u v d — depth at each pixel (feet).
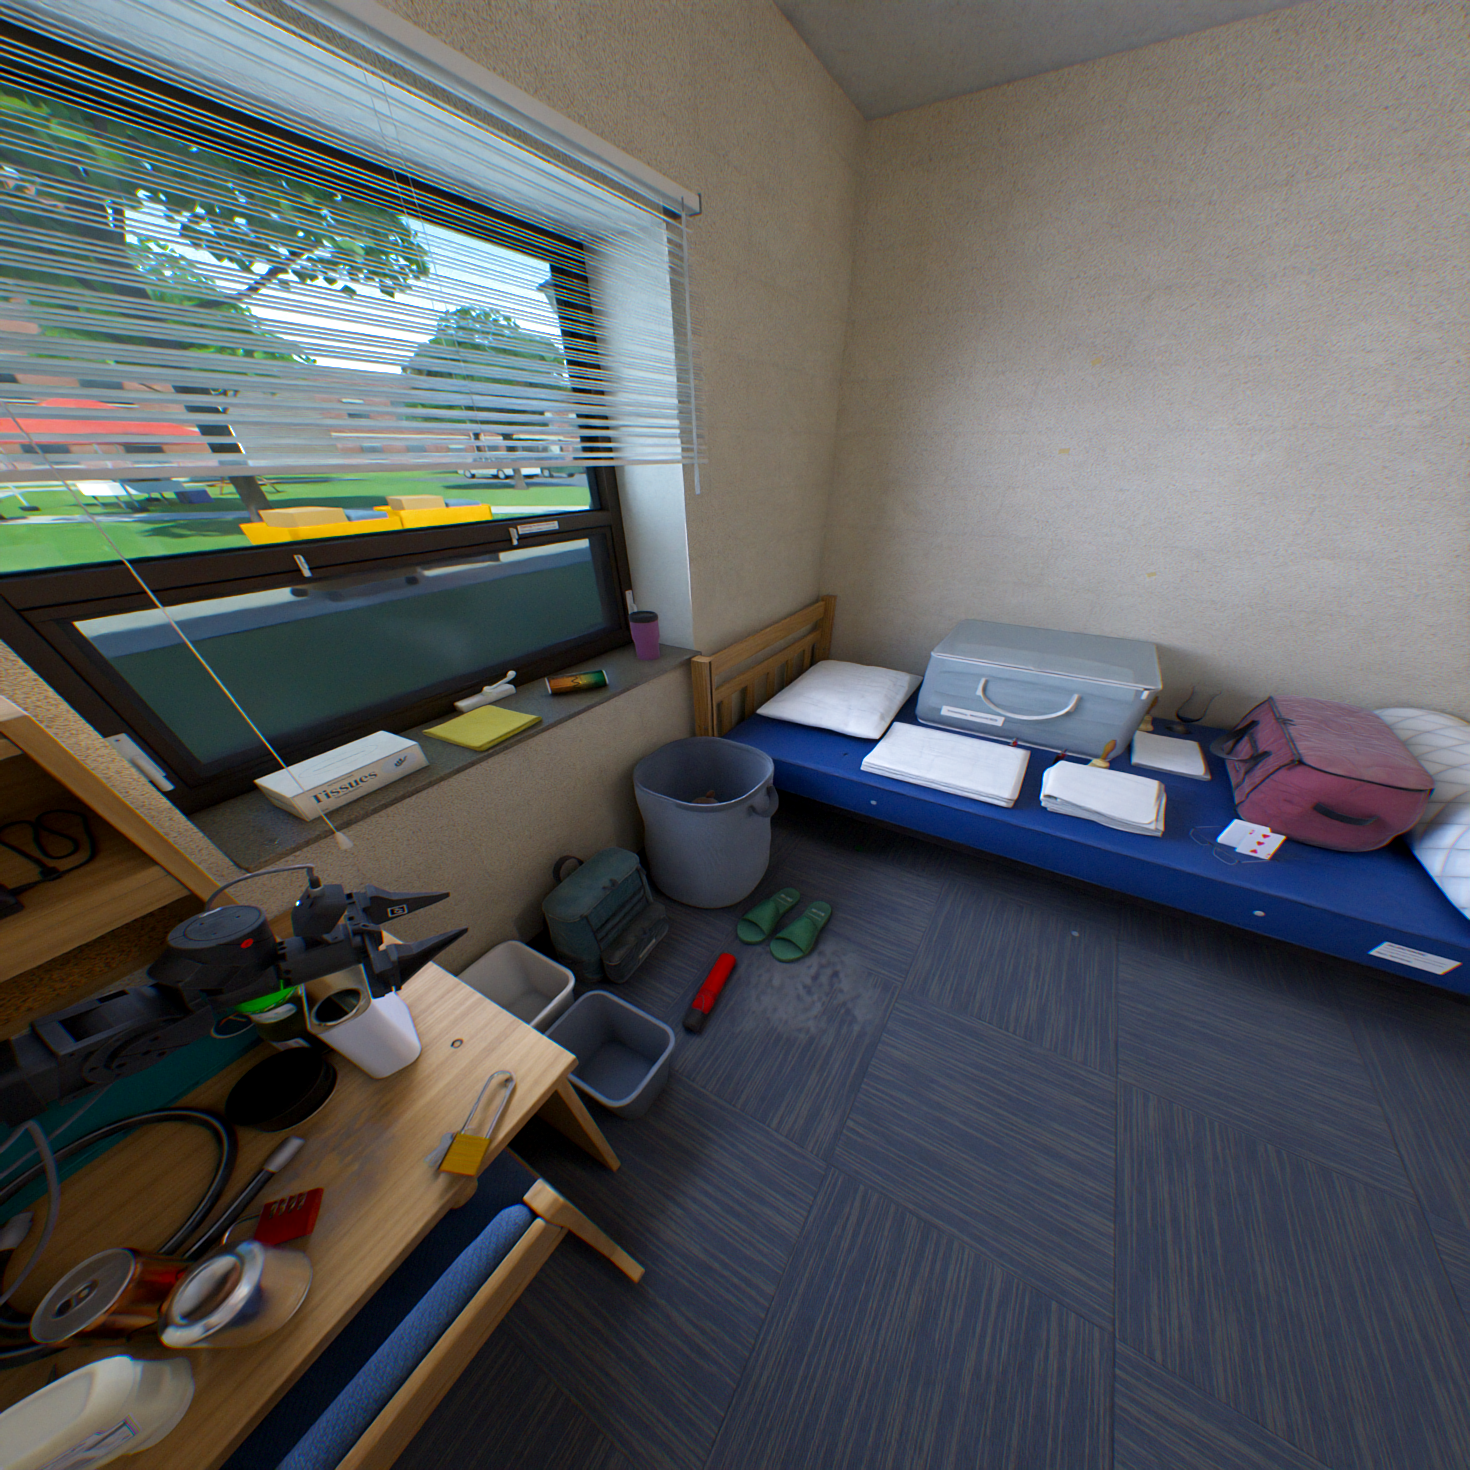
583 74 2.718
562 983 4.288
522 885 4.551
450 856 3.787
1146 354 4.806
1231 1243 3.231
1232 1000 4.661
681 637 5.497
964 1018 4.512
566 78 2.660
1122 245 4.505
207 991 1.508
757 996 4.694
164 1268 1.439
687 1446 2.571
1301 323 4.293
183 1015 1.457
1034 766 5.419
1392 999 4.670
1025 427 5.524
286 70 1.810
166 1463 1.332
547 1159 3.613
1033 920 5.455
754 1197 3.429
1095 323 4.847
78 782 1.492
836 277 5.280
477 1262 1.553
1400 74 3.514
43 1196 1.809
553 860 4.786
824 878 5.991
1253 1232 3.276
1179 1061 4.194
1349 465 4.609
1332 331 4.243
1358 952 3.820
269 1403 1.435
